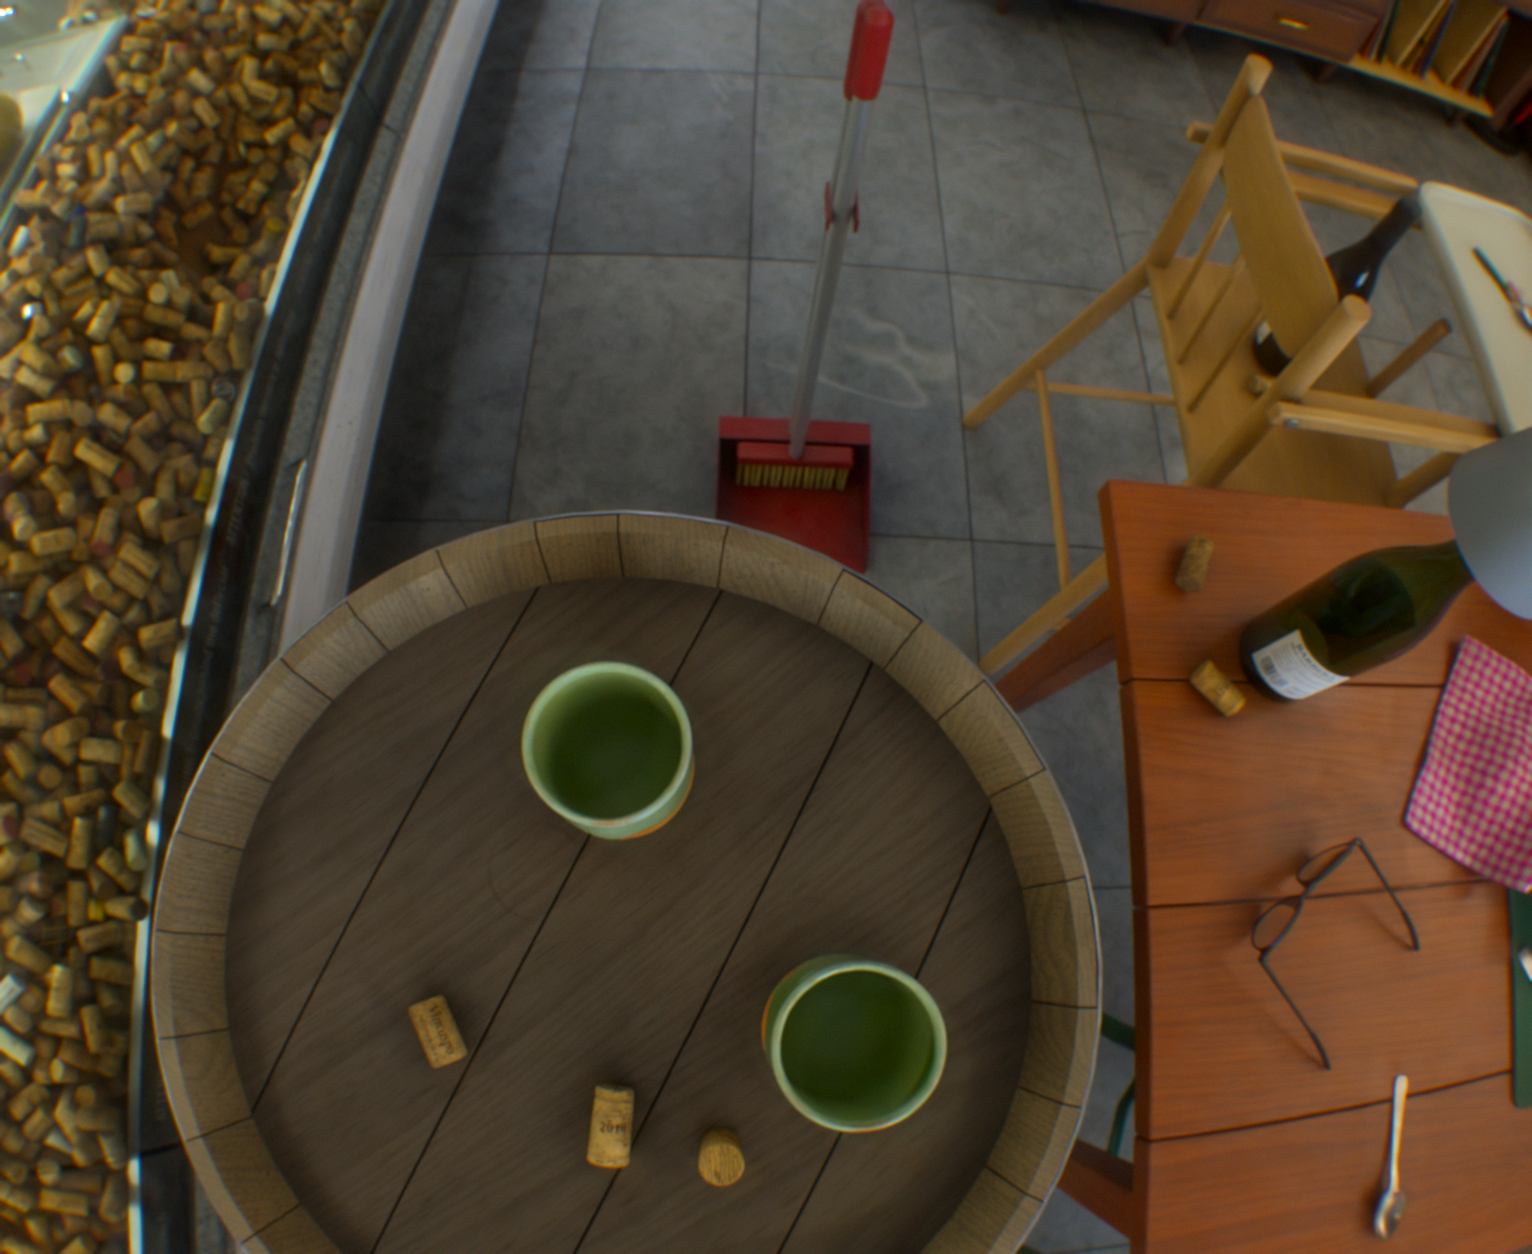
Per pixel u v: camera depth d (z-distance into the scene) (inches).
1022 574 60.64
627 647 22.17
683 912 20.36
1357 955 24.74
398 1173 18.06
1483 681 27.24
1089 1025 18.34
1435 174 79.30
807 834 21.06
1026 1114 18.69
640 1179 18.44
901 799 21.43
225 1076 17.98
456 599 21.78
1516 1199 22.15
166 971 17.40
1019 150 73.32
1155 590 28.03
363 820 20.49
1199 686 26.56
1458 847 25.71
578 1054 19.23
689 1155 18.68
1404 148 80.06
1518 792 25.07
